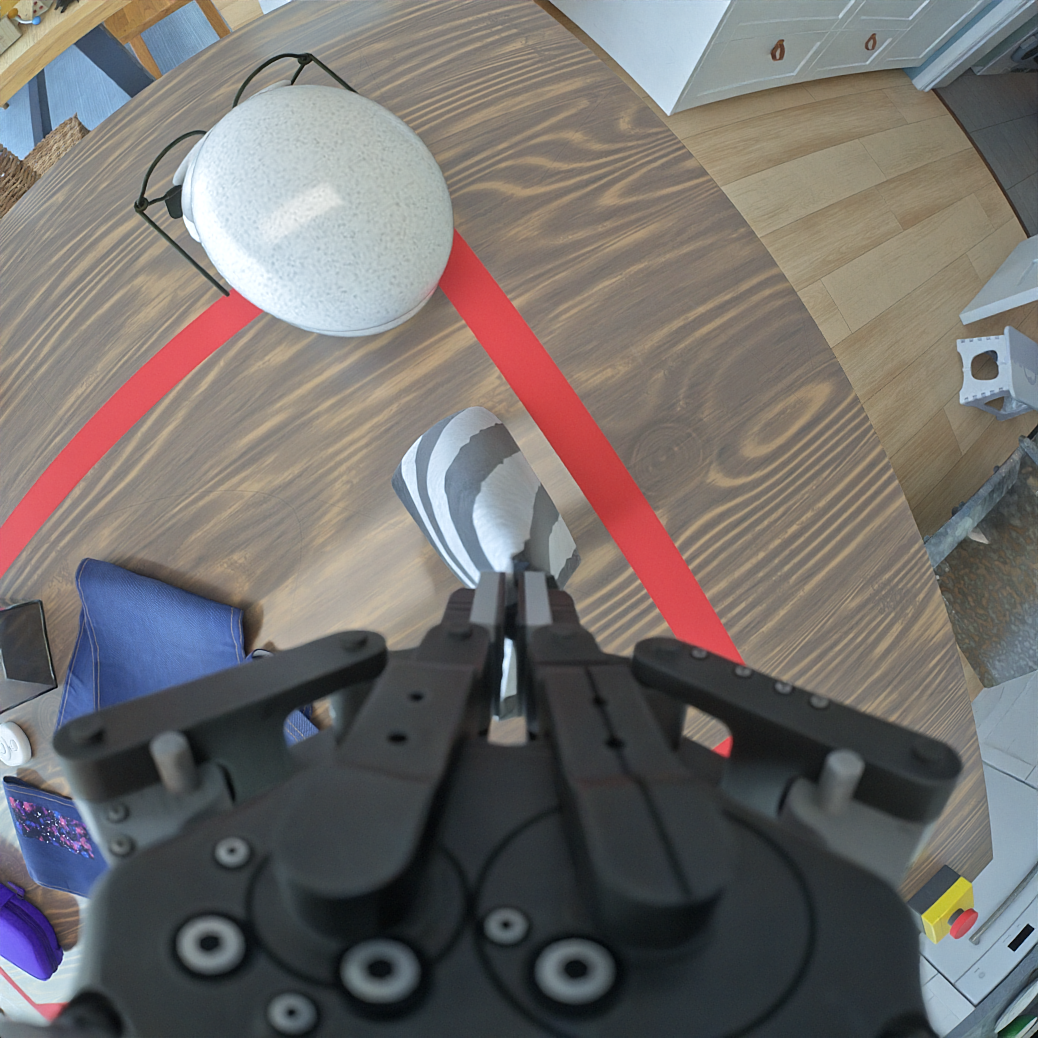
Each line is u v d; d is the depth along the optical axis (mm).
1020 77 1436
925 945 712
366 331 251
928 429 1315
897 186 1305
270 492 315
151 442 306
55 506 299
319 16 306
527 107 323
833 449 345
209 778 56
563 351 328
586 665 81
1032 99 1440
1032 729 1004
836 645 348
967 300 1334
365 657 81
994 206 1360
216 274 308
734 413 338
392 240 203
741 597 340
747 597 341
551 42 323
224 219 179
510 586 133
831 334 1279
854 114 1291
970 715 367
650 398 333
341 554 319
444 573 324
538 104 323
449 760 51
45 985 287
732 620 340
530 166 324
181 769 52
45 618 299
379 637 89
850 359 1285
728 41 845
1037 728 989
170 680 304
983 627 1020
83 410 300
